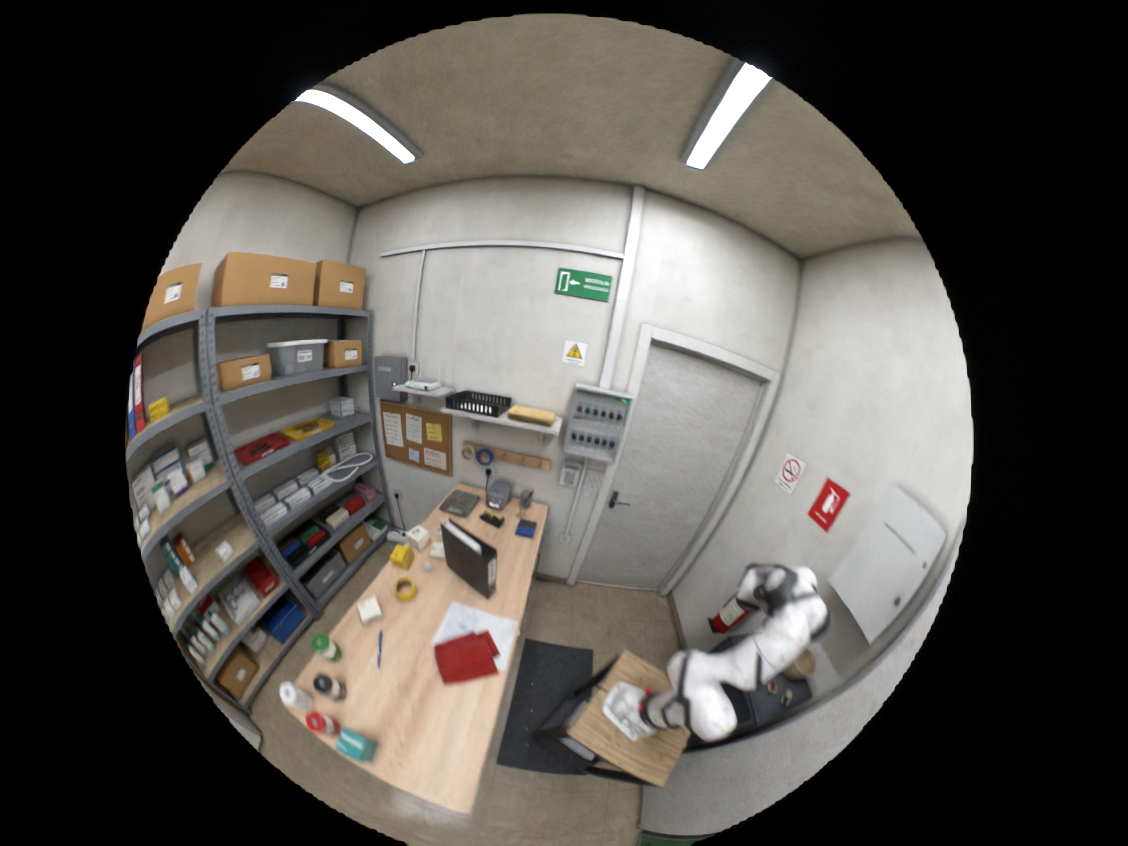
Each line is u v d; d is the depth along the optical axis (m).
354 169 0.526
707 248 0.878
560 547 1.741
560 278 1.073
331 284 0.875
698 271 0.942
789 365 0.974
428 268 1.120
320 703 0.242
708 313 1.018
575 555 1.754
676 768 0.338
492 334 1.237
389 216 0.981
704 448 1.354
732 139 0.272
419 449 1.584
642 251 0.958
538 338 1.215
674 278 0.984
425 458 1.603
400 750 0.237
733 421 1.258
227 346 0.483
